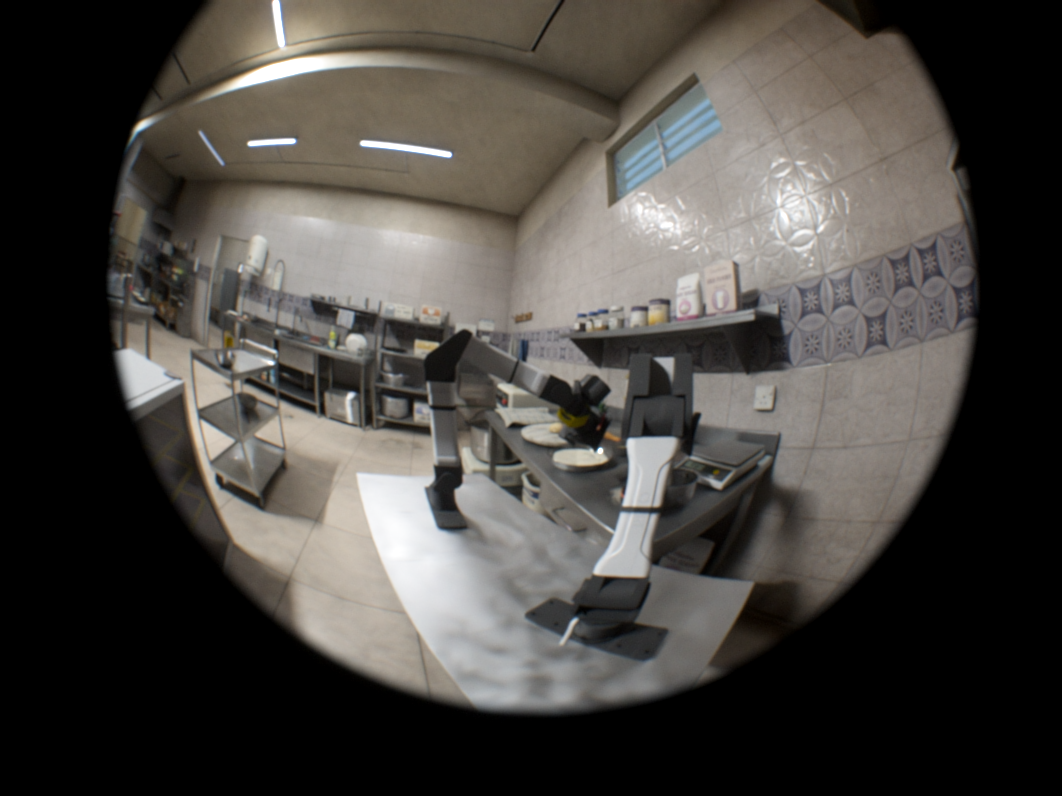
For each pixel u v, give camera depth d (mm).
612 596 119
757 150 839
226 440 528
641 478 241
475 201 4046
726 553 418
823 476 288
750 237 900
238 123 1199
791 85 555
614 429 1280
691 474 525
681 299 1018
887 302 256
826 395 438
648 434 291
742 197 942
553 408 1815
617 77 1767
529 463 831
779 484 455
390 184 3507
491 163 3118
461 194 3848
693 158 1235
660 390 357
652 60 1510
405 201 3802
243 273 2340
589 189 2328
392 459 1946
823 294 546
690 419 273
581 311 2151
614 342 1696
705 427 890
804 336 601
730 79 908
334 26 873
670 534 328
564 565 281
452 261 3925
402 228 3718
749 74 776
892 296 234
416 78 1483
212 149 1155
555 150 2834
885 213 255
